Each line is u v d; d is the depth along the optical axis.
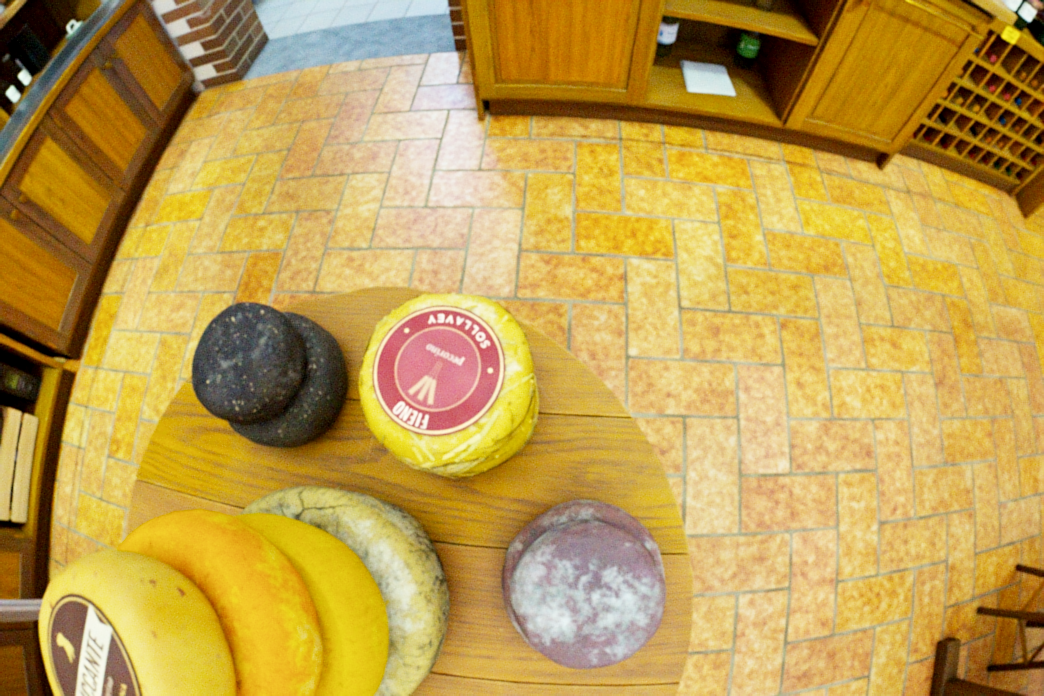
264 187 1.475
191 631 0.122
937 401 1.171
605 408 0.410
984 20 0.711
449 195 1.425
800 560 1.042
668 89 1.426
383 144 1.514
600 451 0.398
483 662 0.338
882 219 1.400
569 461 0.395
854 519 1.068
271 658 0.149
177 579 0.139
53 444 1.114
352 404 0.414
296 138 1.553
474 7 1.072
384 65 1.682
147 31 1.225
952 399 1.169
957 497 1.061
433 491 0.388
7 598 0.728
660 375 1.220
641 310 1.282
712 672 0.955
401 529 0.307
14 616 0.514
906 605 0.967
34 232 0.947
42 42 0.979
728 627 0.994
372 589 0.244
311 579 0.212
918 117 1.158
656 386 1.210
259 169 1.509
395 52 1.713
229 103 1.675
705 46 1.528
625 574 0.265
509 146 1.492
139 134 1.381
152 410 1.198
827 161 1.486
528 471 0.393
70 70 0.905
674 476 1.132
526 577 0.267
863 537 1.049
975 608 0.929
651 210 1.395
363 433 0.405
